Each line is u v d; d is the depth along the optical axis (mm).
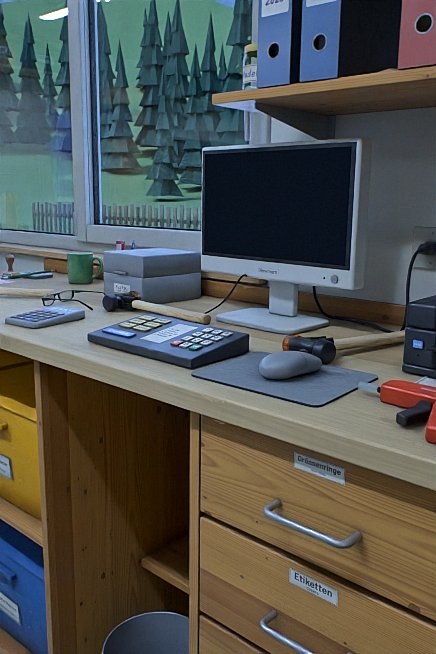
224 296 1656
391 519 716
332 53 1037
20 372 1600
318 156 1187
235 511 884
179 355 995
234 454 869
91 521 1338
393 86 1005
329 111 1308
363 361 1042
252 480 853
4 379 1538
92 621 1383
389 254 1354
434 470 652
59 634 1316
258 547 864
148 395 947
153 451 1451
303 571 816
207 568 942
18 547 1466
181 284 1603
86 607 1363
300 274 1258
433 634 701
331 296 1437
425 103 1182
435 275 1292
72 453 1272
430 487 657
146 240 1920
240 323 1309
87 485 1315
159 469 1476
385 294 1374
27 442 1314
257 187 1304
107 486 1358
